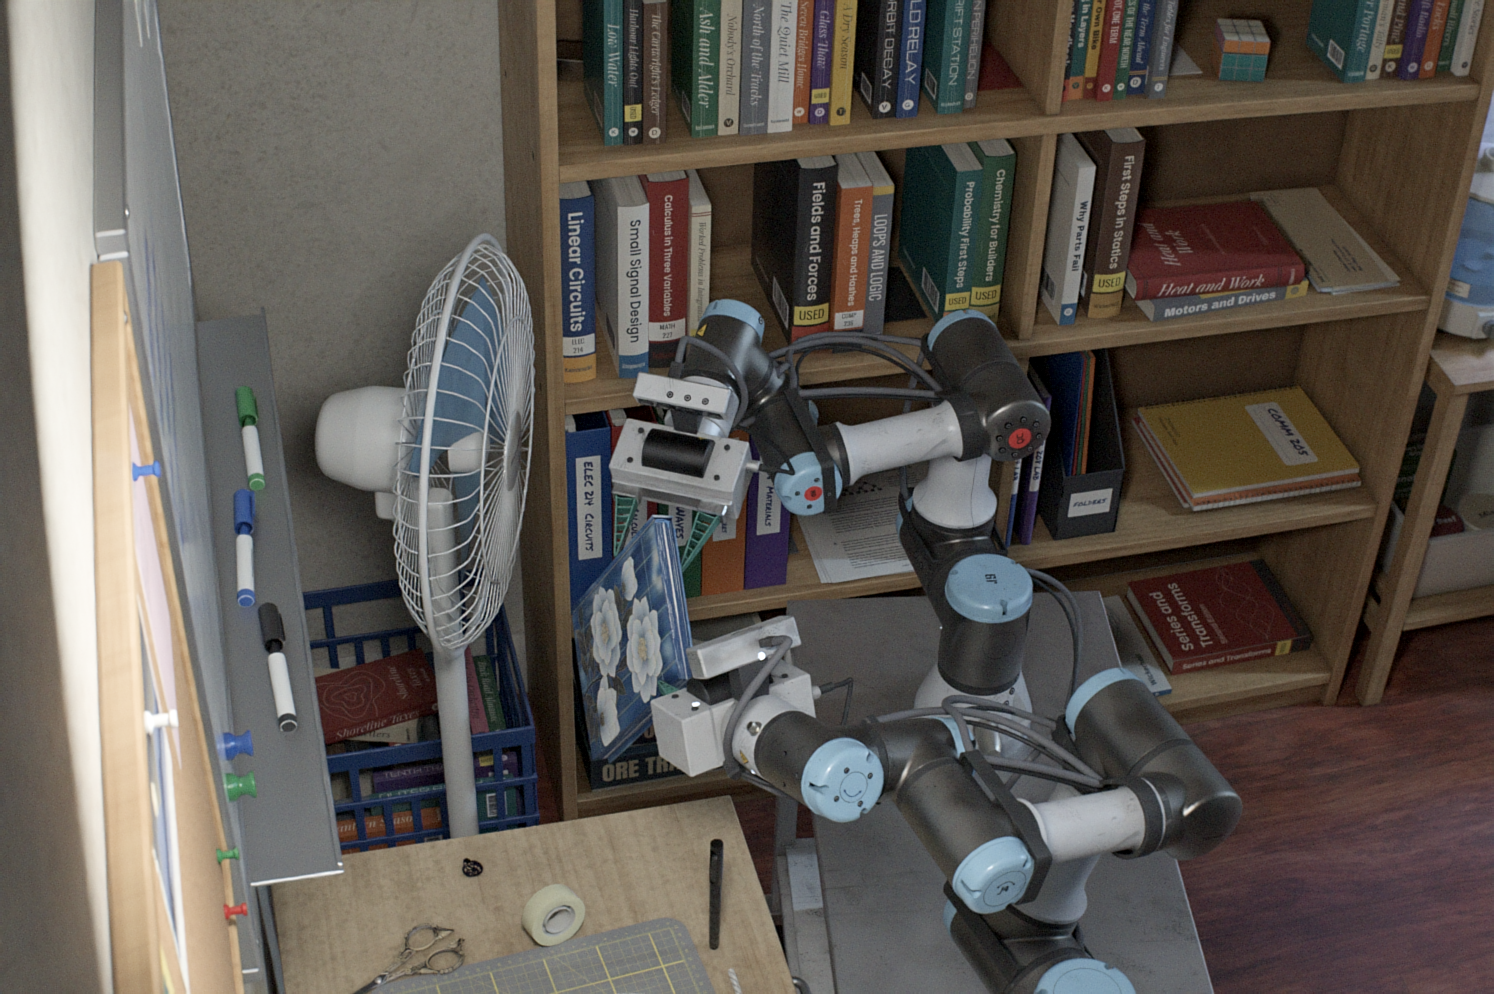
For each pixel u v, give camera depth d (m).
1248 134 2.943
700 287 2.558
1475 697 3.308
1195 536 2.982
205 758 1.216
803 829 3.068
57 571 0.717
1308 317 2.783
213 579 1.731
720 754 1.774
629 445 2.065
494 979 1.922
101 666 0.804
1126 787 1.732
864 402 3.070
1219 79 2.585
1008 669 2.276
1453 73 2.635
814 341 2.234
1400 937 2.926
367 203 2.698
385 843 2.907
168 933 0.805
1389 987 2.856
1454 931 2.934
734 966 1.946
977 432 2.112
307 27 2.528
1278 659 3.266
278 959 2.312
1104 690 1.820
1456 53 2.622
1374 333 2.983
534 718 3.218
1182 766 1.749
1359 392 3.050
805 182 2.515
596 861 2.040
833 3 2.371
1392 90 2.589
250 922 1.407
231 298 2.732
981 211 2.605
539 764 3.152
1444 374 2.922
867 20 2.442
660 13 2.316
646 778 3.025
